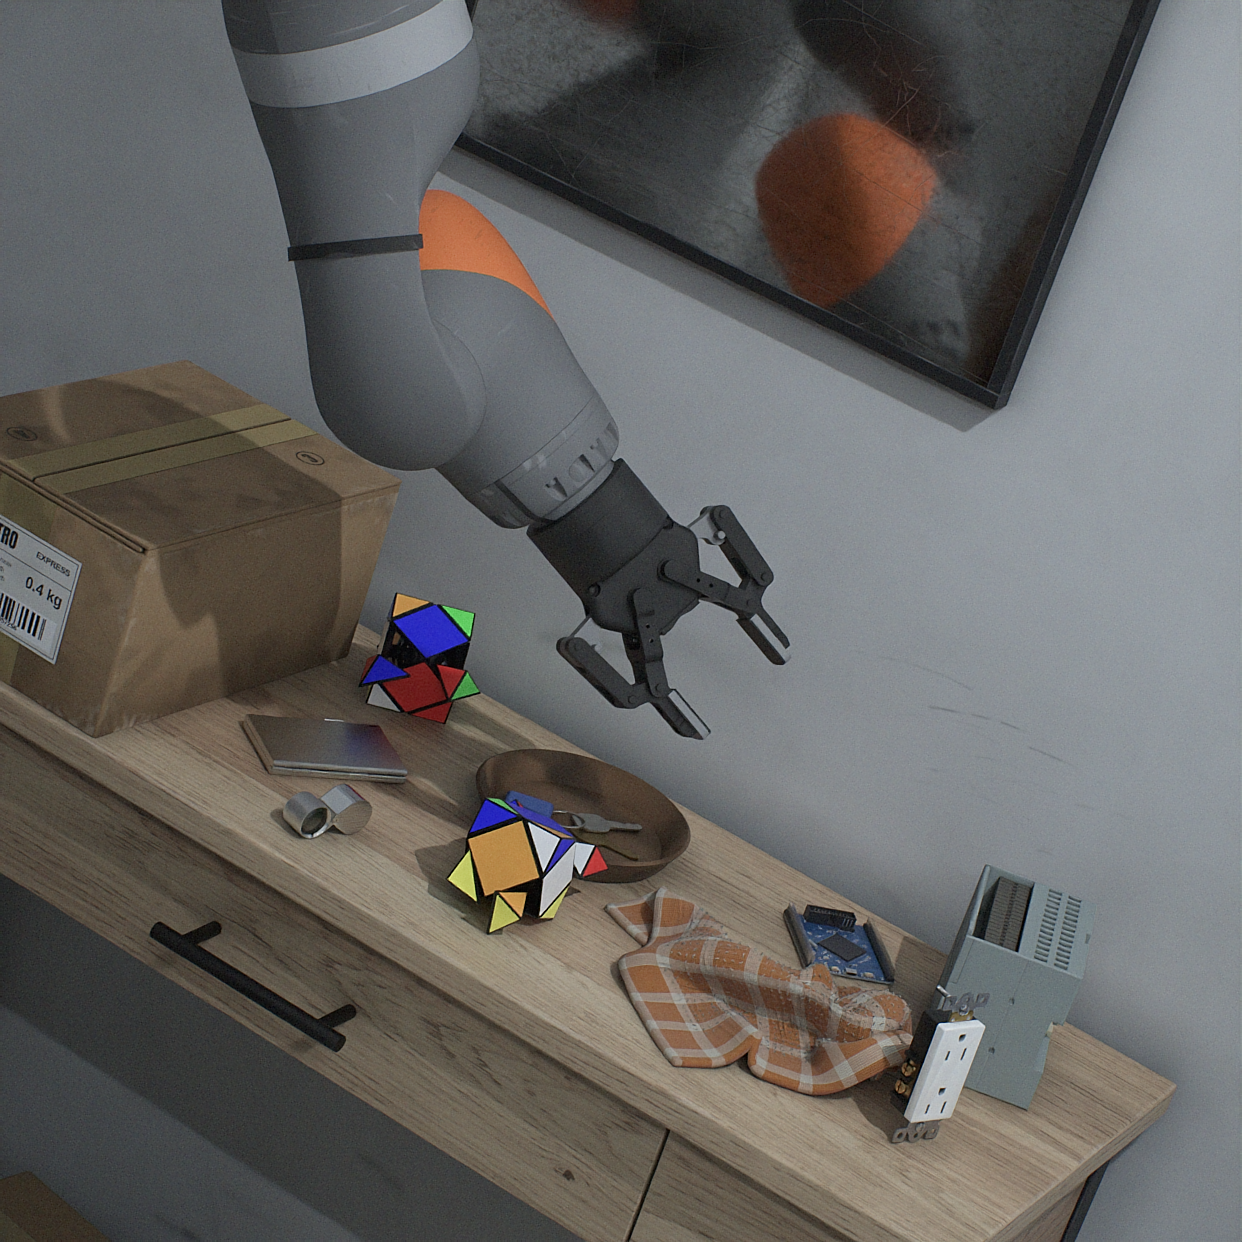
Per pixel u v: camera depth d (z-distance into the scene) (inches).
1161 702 90.08
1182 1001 91.50
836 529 93.84
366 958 88.21
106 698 90.32
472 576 100.11
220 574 91.90
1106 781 91.32
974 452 91.32
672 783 98.11
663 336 95.33
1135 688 90.37
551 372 83.91
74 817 92.17
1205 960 90.93
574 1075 85.69
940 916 94.64
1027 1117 87.49
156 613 90.30
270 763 91.83
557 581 98.68
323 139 80.05
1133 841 91.28
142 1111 110.61
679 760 97.84
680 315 94.93
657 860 91.88
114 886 91.96
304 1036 89.74
